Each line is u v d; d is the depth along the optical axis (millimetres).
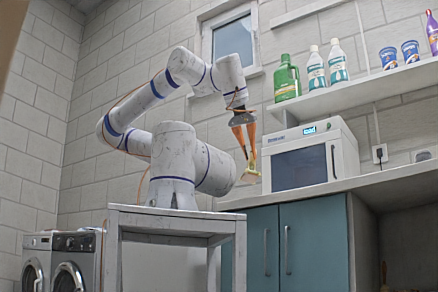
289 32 2351
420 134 1674
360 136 1886
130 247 1870
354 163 1706
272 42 2414
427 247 1495
